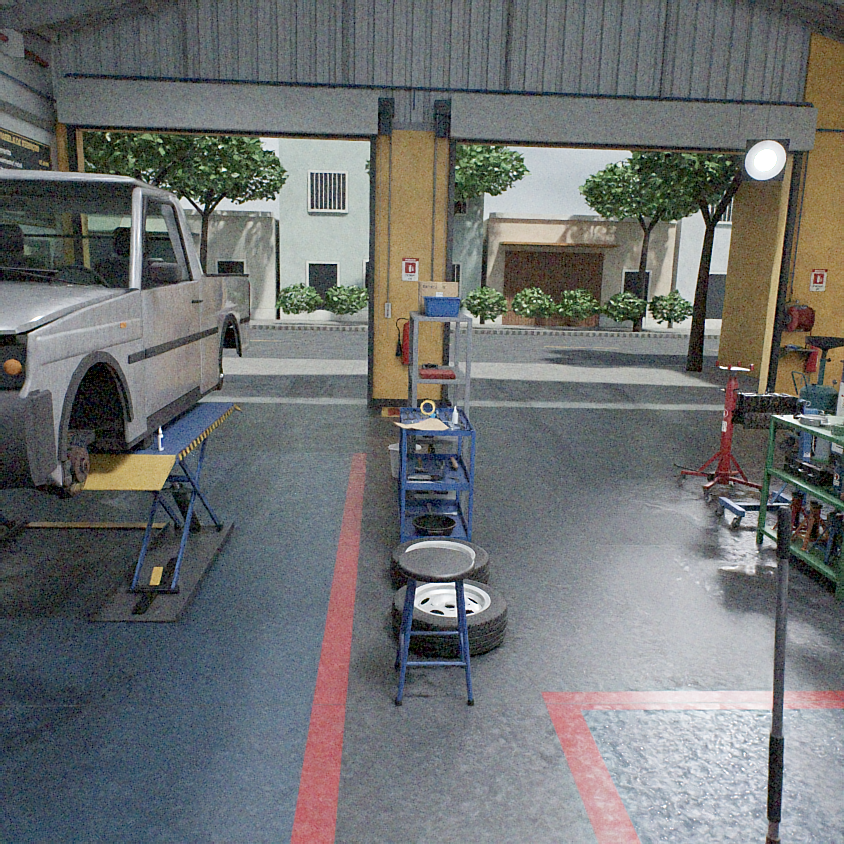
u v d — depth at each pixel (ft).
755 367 47.549
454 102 30.393
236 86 29.863
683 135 31.098
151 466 11.798
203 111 29.985
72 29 30.400
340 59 31.083
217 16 30.648
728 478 21.047
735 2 31.459
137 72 30.915
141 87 29.695
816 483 15.597
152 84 29.694
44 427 8.285
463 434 15.386
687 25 31.498
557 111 30.661
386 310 32.738
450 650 11.708
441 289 19.305
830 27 31.818
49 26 29.610
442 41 31.143
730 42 31.813
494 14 31.037
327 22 30.779
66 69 30.638
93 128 30.472
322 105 30.164
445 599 12.808
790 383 34.483
